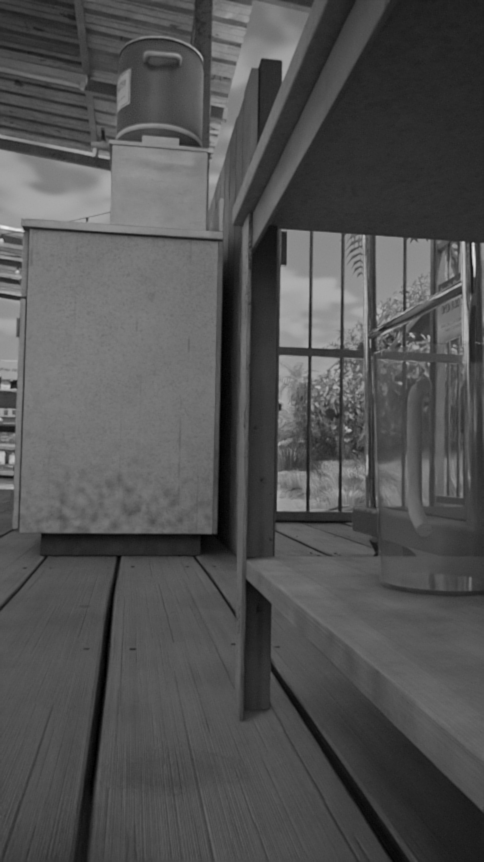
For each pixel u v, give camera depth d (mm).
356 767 572
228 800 511
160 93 2000
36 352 1842
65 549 1858
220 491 2251
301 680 804
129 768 562
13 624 1060
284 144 548
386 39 412
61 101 5039
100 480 1851
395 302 32040
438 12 387
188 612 1172
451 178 606
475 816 495
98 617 1120
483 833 472
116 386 1868
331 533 2675
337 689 773
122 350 1875
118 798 511
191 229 1980
